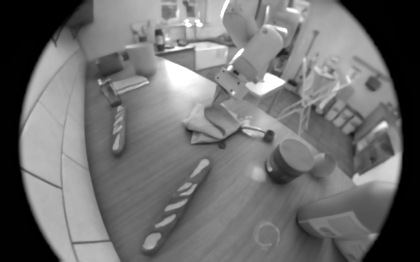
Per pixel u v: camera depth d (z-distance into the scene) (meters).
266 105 2.079
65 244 0.081
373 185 0.093
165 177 0.271
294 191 0.265
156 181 0.263
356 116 1.530
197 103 0.443
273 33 0.200
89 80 0.613
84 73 0.629
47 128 0.150
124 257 0.159
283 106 2.126
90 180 0.235
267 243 0.195
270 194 0.260
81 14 0.319
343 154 1.496
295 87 2.525
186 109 0.429
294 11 0.324
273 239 0.200
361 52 1.125
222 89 0.311
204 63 1.394
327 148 1.547
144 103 0.443
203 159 0.281
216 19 1.536
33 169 0.089
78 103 0.366
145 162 0.290
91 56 0.891
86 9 0.279
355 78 1.436
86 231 0.131
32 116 0.112
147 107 0.428
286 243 0.193
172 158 0.304
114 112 0.404
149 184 0.257
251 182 0.277
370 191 0.093
